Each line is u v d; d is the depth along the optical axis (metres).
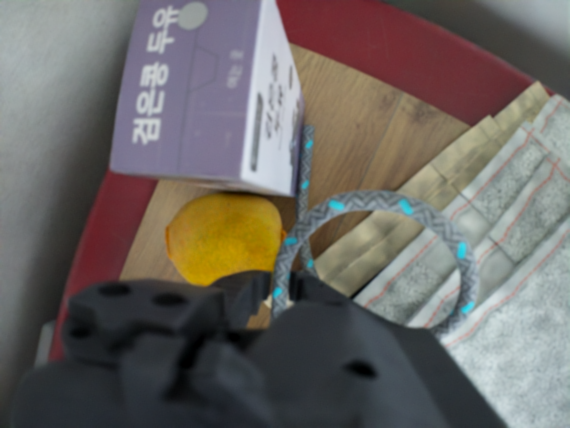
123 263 0.195
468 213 0.133
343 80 0.171
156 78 0.074
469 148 0.154
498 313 0.116
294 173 0.156
